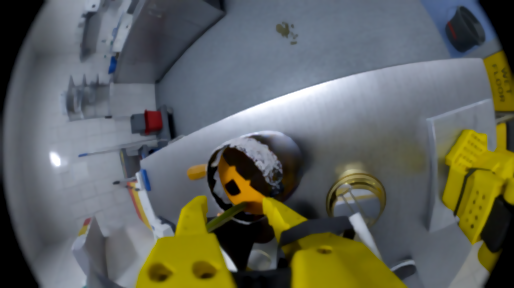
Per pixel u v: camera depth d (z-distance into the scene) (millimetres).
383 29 601
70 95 711
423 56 481
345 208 133
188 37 1350
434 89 88
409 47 530
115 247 638
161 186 477
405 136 124
